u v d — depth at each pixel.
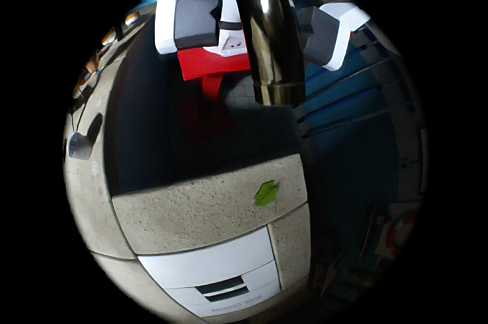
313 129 1.478
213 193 0.172
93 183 0.084
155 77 0.485
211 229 0.162
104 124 0.108
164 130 0.724
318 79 1.167
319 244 1.310
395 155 0.512
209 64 0.332
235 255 0.168
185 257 0.137
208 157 0.994
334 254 1.121
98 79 0.083
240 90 1.191
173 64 0.822
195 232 0.152
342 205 1.174
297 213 0.224
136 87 0.269
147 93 0.390
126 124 0.225
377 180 0.728
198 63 0.318
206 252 0.152
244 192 0.190
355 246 0.864
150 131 0.440
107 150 0.118
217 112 1.058
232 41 0.315
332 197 1.329
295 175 0.232
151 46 0.307
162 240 0.128
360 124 0.857
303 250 0.222
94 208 0.075
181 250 0.138
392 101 0.431
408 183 0.338
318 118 1.360
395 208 0.447
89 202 0.069
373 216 0.646
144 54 0.263
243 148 1.118
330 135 1.254
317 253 1.359
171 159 0.824
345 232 1.080
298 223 0.223
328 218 1.391
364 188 0.885
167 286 0.101
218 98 1.077
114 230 0.090
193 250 0.148
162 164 0.565
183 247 0.139
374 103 0.637
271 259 0.190
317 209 1.401
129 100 0.232
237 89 1.180
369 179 0.825
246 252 0.176
